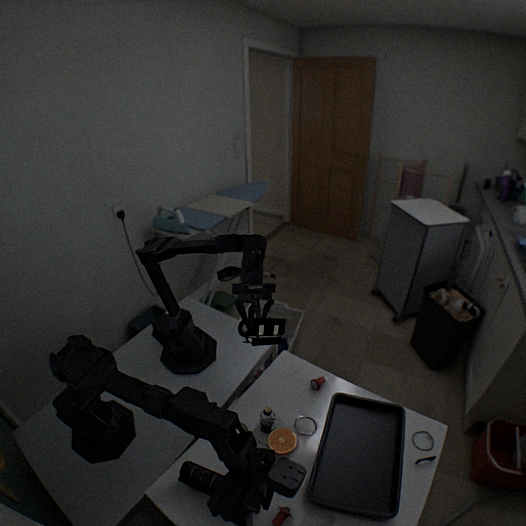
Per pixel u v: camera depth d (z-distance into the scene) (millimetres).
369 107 2649
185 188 2049
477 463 1061
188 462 558
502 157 2358
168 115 1735
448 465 1165
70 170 1282
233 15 1937
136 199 1699
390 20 2221
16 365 1181
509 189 2117
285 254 3154
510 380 1054
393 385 1673
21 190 1088
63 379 458
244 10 2020
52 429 695
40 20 905
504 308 1260
